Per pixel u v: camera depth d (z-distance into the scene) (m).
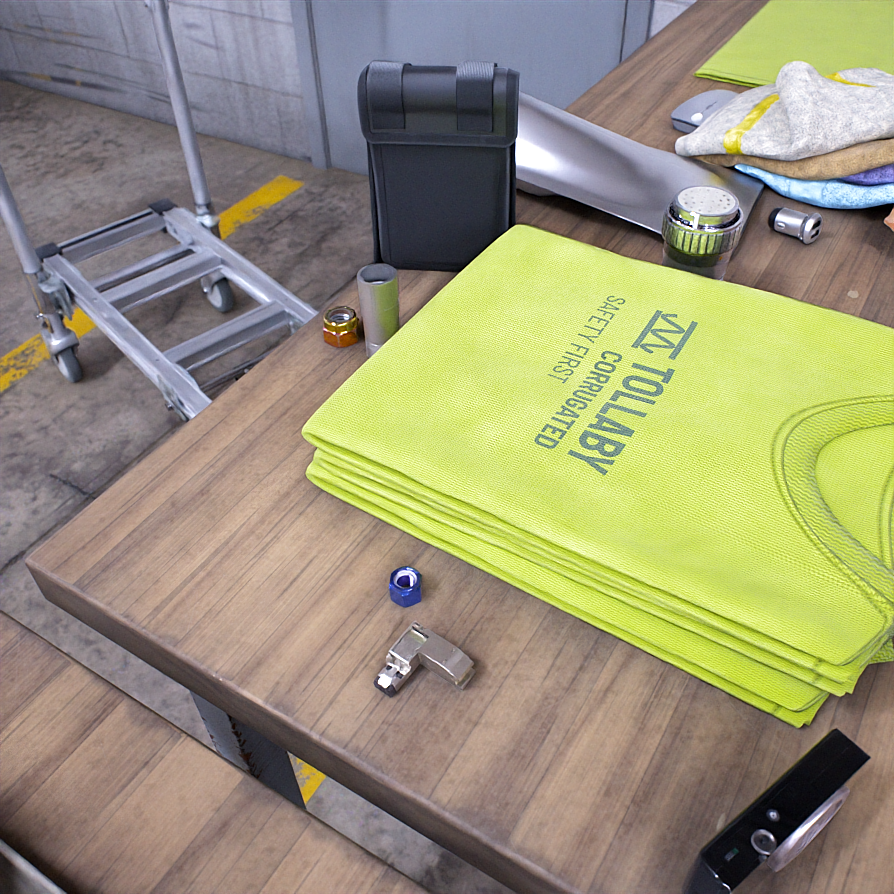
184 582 0.519
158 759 0.439
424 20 2.153
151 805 0.422
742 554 0.452
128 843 0.409
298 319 1.601
